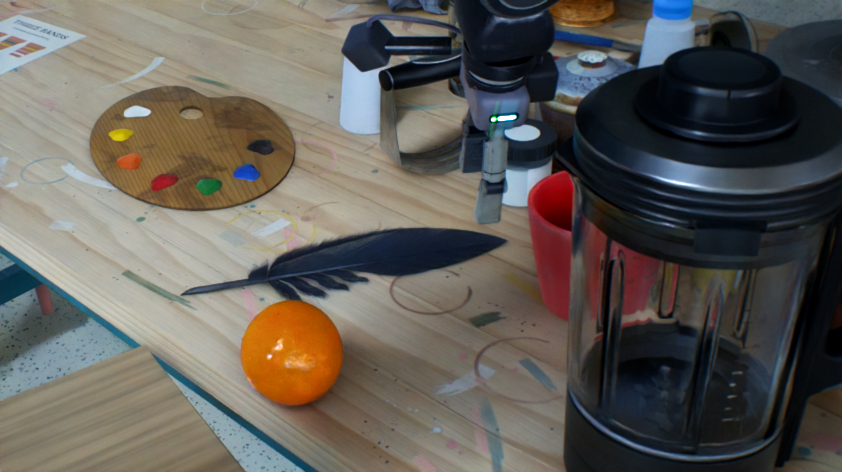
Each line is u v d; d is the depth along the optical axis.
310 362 0.805
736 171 0.575
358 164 1.158
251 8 1.563
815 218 0.586
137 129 1.259
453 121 1.224
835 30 1.083
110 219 1.103
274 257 1.023
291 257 1.015
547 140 1.032
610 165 0.610
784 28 1.363
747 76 0.603
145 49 1.466
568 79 1.071
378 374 0.871
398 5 1.492
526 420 0.814
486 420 0.817
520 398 0.835
